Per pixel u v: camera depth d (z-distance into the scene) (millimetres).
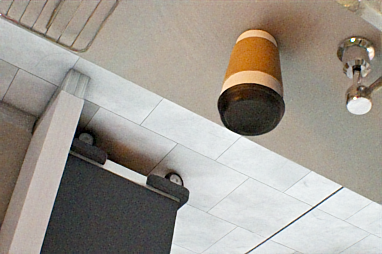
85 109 2213
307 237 2645
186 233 2729
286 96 762
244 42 674
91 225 2046
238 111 634
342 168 849
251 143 2240
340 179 867
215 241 2750
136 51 738
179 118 2189
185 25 700
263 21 682
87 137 2267
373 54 690
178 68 750
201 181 2439
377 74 717
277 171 2339
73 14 678
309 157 840
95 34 696
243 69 639
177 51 730
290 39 696
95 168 2170
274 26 686
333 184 2357
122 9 693
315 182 2361
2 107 2219
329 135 804
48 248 1923
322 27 678
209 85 765
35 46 2016
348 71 674
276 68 653
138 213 2164
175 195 2273
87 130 2297
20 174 2051
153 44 727
